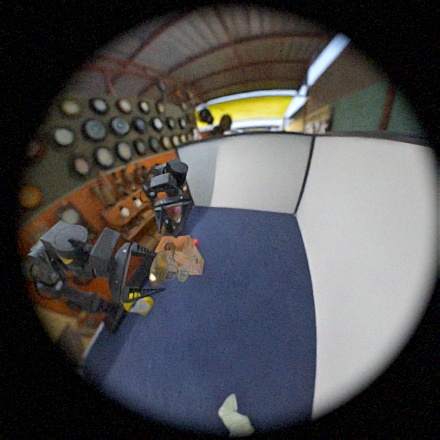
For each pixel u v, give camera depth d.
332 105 0.768
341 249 0.272
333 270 0.290
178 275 0.249
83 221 0.701
